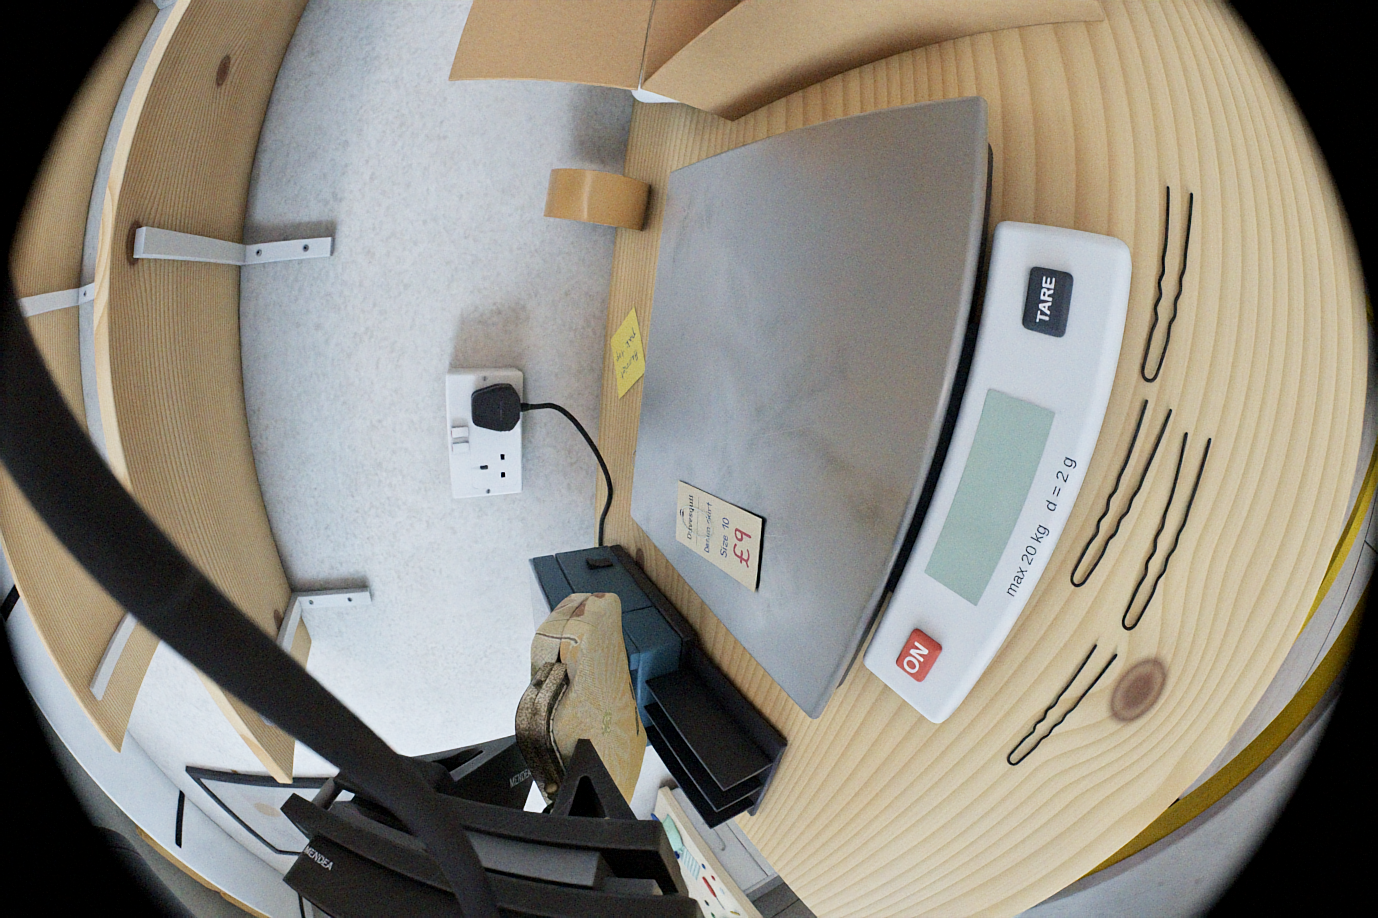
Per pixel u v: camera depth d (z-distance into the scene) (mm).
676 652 338
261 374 307
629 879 52
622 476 481
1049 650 115
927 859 140
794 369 196
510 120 361
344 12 191
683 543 296
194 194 138
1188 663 59
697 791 282
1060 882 67
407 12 236
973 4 82
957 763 143
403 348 393
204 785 259
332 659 430
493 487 459
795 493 200
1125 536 93
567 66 205
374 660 468
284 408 333
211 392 228
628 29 204
